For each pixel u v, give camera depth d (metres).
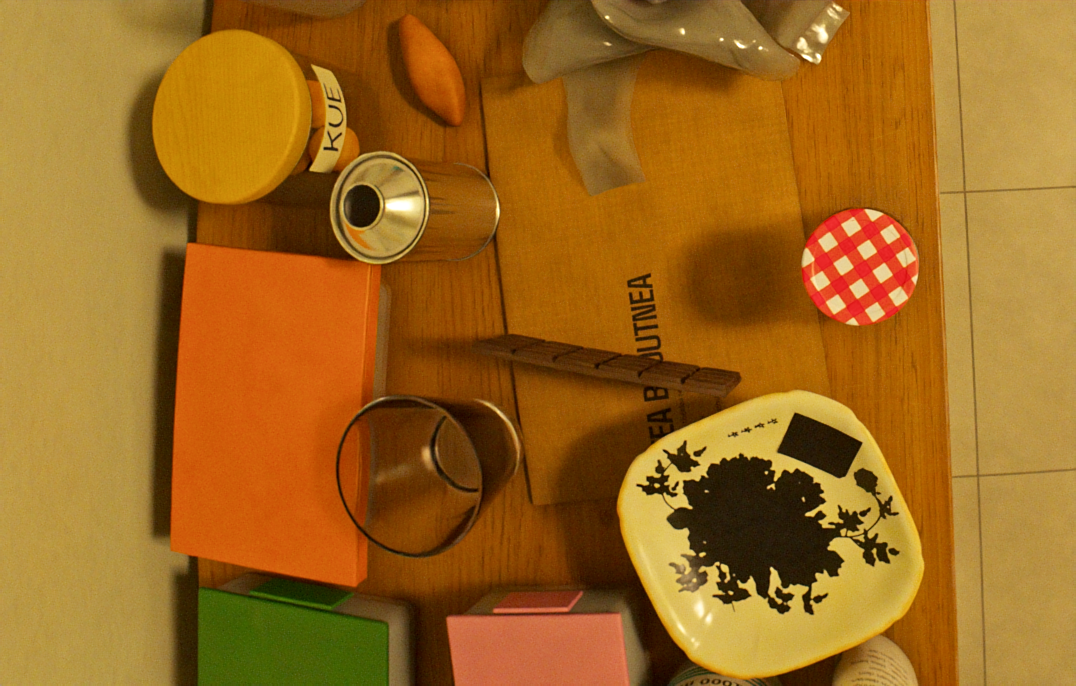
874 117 0.671
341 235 0.560
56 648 0.488
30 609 0.474
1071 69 1.425
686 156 0.663
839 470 0.573
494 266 0.651
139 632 0.559
